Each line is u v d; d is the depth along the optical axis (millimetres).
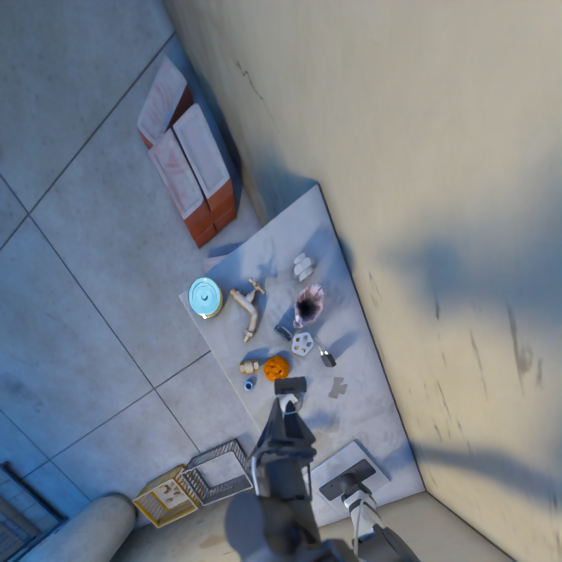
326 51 306
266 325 569
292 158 503
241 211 950
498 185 213
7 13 794
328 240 490
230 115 695
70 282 1119
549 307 223
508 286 246
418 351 432
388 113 272
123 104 856
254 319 537
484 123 202
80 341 1232
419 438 596
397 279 391
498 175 210
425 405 498
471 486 488
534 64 164
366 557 354
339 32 278
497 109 191
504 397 314
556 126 168
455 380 382
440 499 660
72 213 1007
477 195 232
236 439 1384
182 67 806
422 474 690
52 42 811
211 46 592
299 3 308
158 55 800
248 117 596
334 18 276
